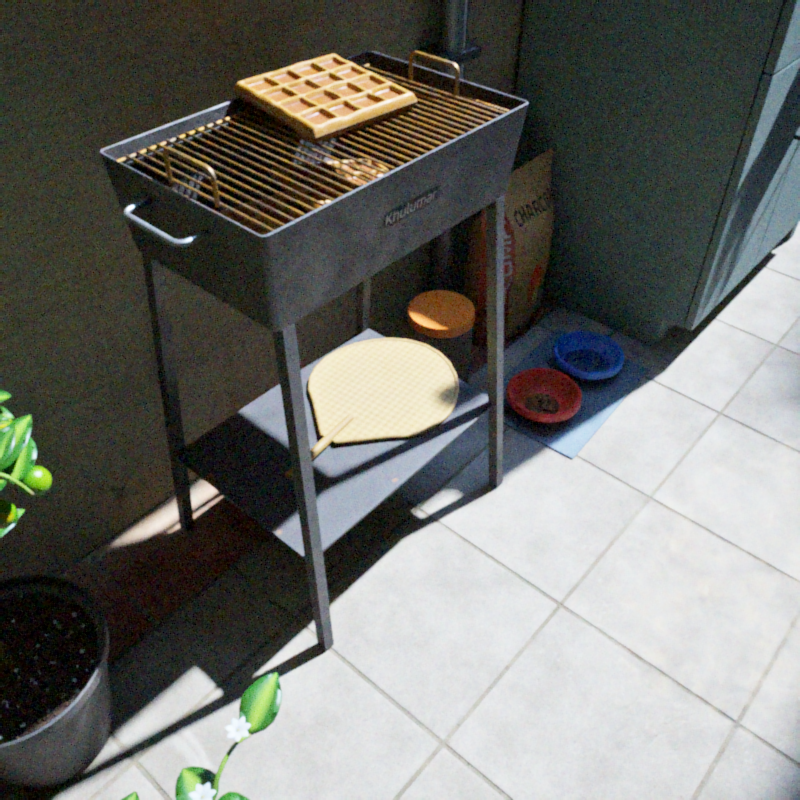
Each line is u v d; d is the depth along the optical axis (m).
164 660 1.182
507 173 1.052
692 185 1.500
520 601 1.268
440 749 1.091
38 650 0.996
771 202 1.698
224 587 1.279
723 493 1.442
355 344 1.424
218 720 1.115
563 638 1.219
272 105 0.945
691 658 1.195
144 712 1.122
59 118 0.943
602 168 1.611
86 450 1.218
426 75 1.083
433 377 1.363
